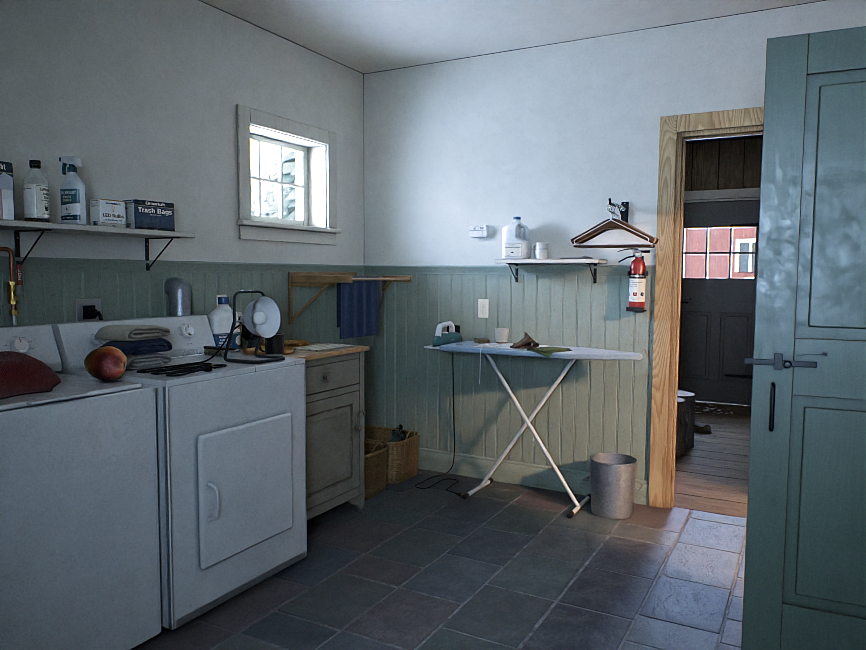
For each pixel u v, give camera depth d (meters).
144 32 3.118
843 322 2.101
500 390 4.283
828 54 2.069
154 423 2.363
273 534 2.841
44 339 2.576
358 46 4.057
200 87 3.412
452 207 4.363
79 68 2.855
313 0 3.376
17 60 2.634
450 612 2.645
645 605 2.711
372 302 4.202
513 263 4.127
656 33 3.710
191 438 2.477
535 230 4.110
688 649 2.395
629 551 3.242
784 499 2.201
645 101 3.760
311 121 4.165
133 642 2.321
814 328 2.143
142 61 3.116
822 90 2.085
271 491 2.820
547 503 3.915
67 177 2.674
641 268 3.742
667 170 3.710
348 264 4.557
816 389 2.142
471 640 2.445
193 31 3.360
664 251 3.744
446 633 2.491
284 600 2.733
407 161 4.498
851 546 2.132
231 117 3.600
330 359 3.475
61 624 2.091
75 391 2.154
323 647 2.391
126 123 3.058
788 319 2.162
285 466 2.889
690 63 3.639
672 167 3.696
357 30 3.790
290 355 3.294
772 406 2.156
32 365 2.189
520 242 3.988
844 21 3.299
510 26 3.713
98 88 2.933
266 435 2.779
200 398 2.506
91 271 2.933
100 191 2.961
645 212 3.798
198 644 2.404
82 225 2.637
